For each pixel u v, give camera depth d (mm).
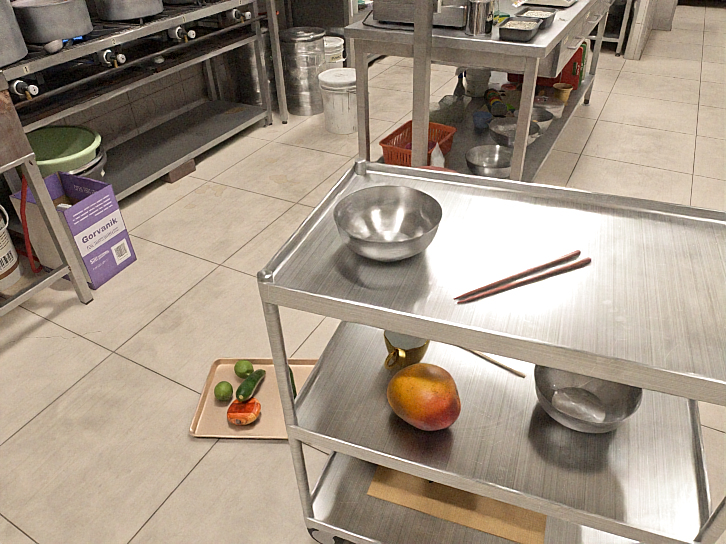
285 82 3699
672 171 2912
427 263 881
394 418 1060
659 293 797
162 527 1407
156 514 1438
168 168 2955
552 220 972
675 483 920
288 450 1589
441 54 2020
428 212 930
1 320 2113
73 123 2958
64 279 2320
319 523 1231
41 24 2331
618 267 852
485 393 1101
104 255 2247
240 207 2763
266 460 1564
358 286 839
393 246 820
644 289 806
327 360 1192
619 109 3670
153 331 2030
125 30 2533
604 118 3547
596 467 953
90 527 1411
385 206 969
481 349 736
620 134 3330
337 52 4021
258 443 1612
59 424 1691
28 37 2379
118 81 2624
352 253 912
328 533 1287
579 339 727
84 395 1785
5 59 2081
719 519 768
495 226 963
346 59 4264
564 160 3061
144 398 1767
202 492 1487
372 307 765
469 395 1098
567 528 1214
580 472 947
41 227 2161
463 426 1038
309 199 2802
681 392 658
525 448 992
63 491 1499
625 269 848
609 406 1051
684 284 812
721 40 5065
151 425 1678
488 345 728
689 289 802
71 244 2122
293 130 3563
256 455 1578
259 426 1661
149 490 1496
